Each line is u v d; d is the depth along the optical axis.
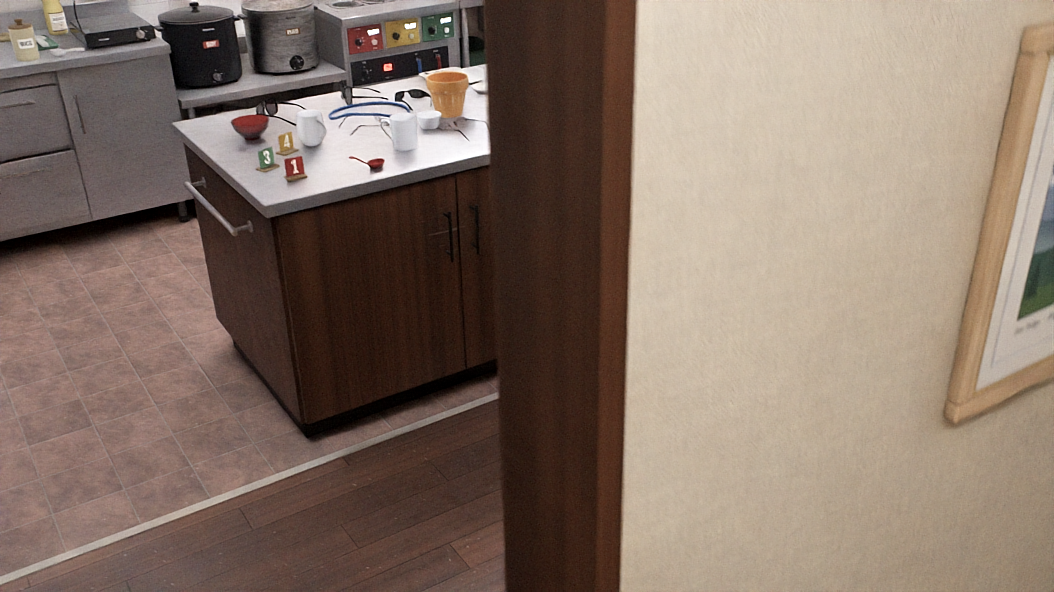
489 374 3.574
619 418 0.724
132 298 4.153
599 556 0.772
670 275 0.710
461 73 3.439
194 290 4.204
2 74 4.109
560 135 0.656
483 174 3.143
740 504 0.868
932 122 0.807
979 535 1.152
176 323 3.957
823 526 0.958
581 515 0.774
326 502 2.975
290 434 3.282
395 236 3.054
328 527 2.877
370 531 2.858
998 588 1.239
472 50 5.665
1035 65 0.825
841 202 0.784
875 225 0.819
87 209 4.513
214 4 5.096
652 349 0.730
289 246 2.874
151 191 4.636
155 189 4.642
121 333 3.898
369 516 2.915
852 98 0.744
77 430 3.333
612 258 0.659
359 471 3.101
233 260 3.318
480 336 3.390
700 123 0.670
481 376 3.563
